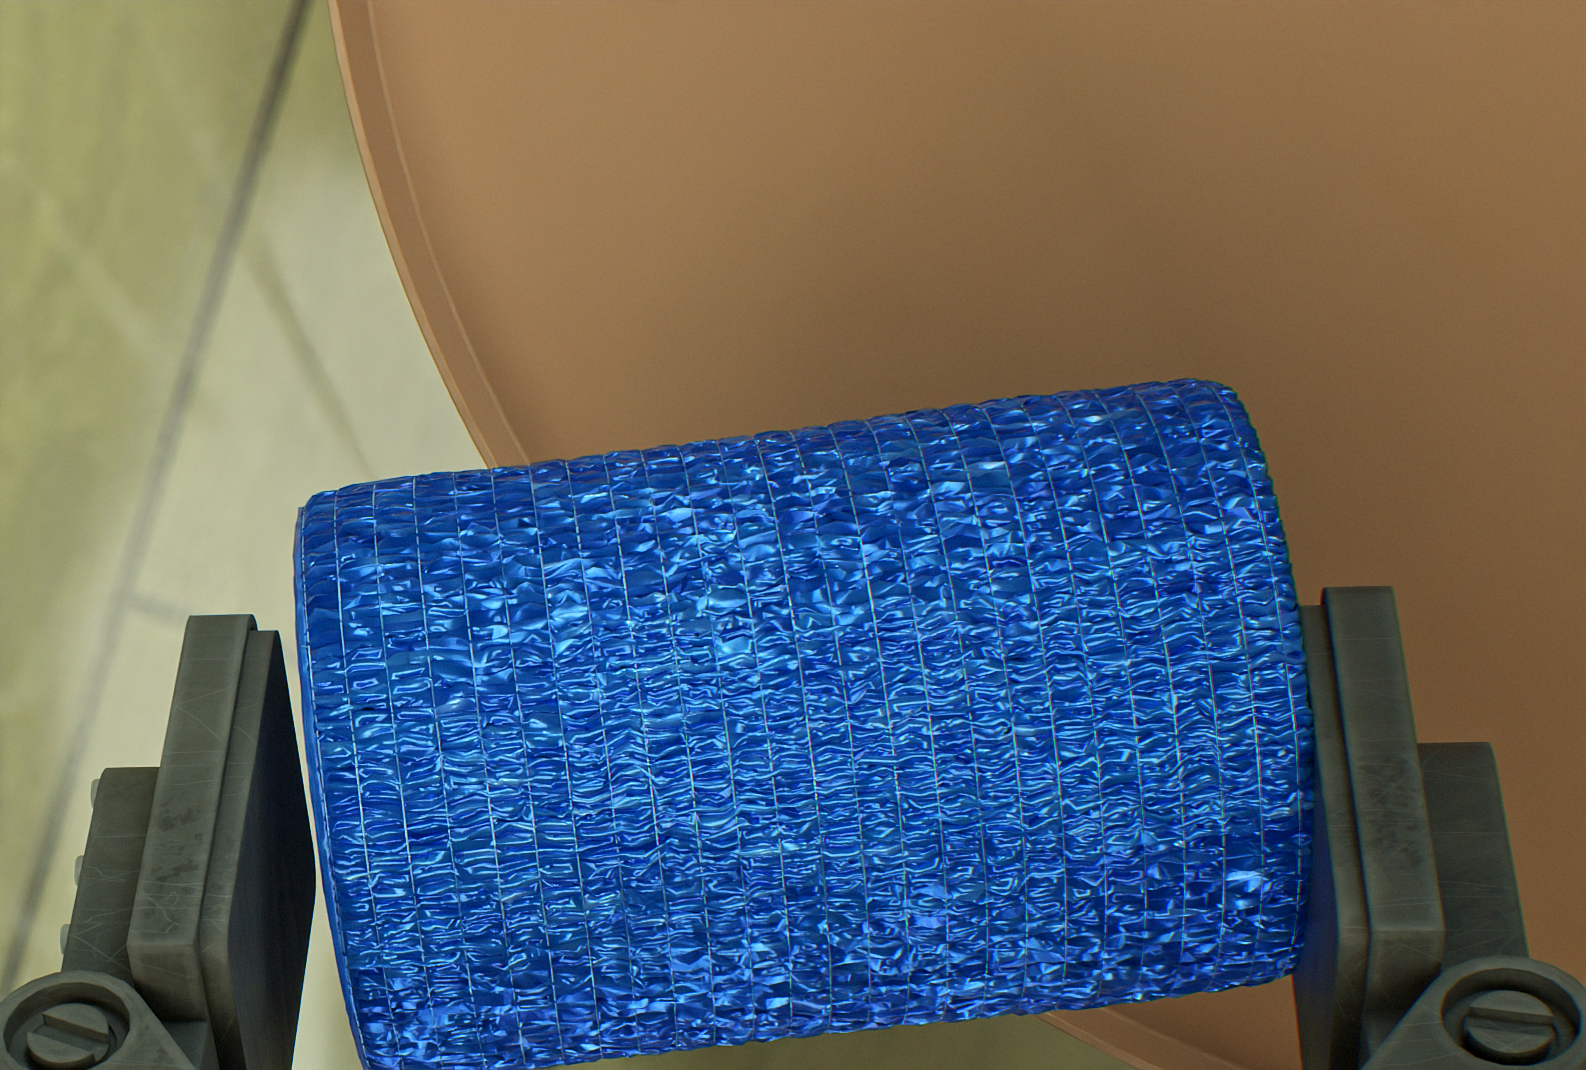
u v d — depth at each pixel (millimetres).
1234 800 295
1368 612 301
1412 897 278
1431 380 424
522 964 304
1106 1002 315
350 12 437
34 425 464
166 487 461
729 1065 452
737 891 301
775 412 442
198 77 455
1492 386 423
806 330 440
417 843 301
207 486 460
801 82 437
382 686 302
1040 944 303
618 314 445
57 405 463
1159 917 301
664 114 441
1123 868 298
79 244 460
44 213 461
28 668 467
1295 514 429
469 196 447
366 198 452
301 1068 465
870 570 300
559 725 300
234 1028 300
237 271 456
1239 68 425
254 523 459
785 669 298
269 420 457
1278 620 294
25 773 469
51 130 460
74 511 464
